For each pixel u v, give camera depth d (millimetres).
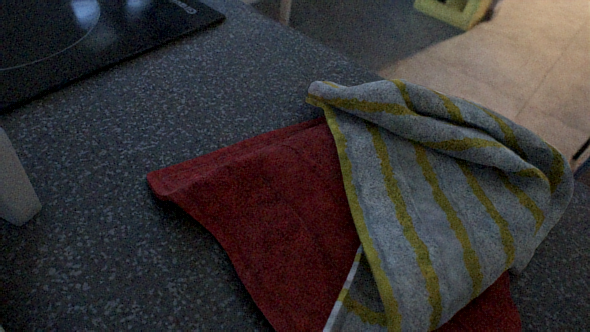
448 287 233
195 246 282
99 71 394
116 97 375
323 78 435
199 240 285
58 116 350
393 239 252
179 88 395
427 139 293
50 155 321
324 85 340
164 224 291
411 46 2331
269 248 263
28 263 260
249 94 402
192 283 264
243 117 378
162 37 439
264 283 254
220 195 289
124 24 447
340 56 468
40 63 385
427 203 271
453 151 292
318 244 269
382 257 242
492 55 2372
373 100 302
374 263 239
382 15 2545
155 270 267
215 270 272
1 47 395
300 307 251
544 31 2670
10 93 353
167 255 275
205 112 376
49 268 259
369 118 311
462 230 255
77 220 285
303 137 310
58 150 325
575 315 281
